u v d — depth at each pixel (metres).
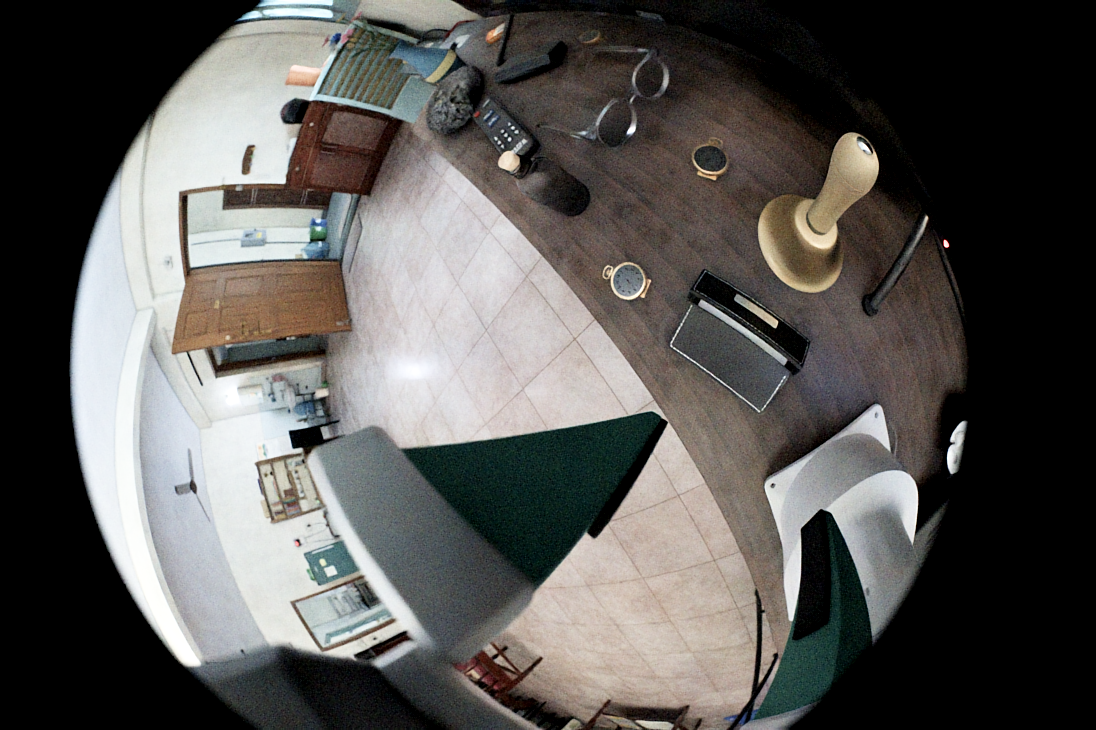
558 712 1.411
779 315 0.142
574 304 0.871
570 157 0.234
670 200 0.183
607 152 0.207
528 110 0.252
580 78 0.196
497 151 0.297
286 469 3.495
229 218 2.311
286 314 2.113
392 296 1.776
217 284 1.580
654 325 0.215
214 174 0.869
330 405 4.368
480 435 1.293
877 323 0.076
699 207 0.168
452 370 1.372
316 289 2.473
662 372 0.216
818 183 0.087
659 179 0.184
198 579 0.807
